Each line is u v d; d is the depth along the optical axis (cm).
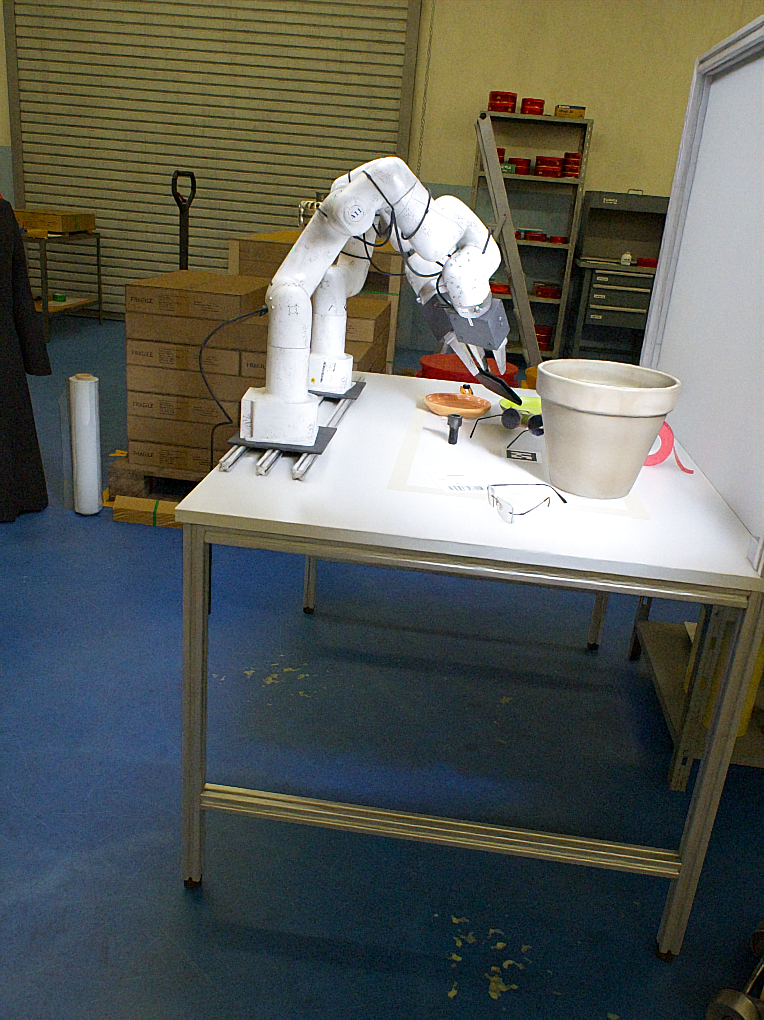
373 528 134.5
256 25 654.6
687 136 213.7
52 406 469.7
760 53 172.6
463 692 234.3
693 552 136.1
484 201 685.7
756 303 157.2
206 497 141.2
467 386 228.6
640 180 667.8
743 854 183.7
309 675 236.0
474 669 246.1
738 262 170.9
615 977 151.7
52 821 176.1
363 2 641.3
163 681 227.3
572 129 661.4
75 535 311.0
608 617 284.3
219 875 166.2
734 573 129.4
